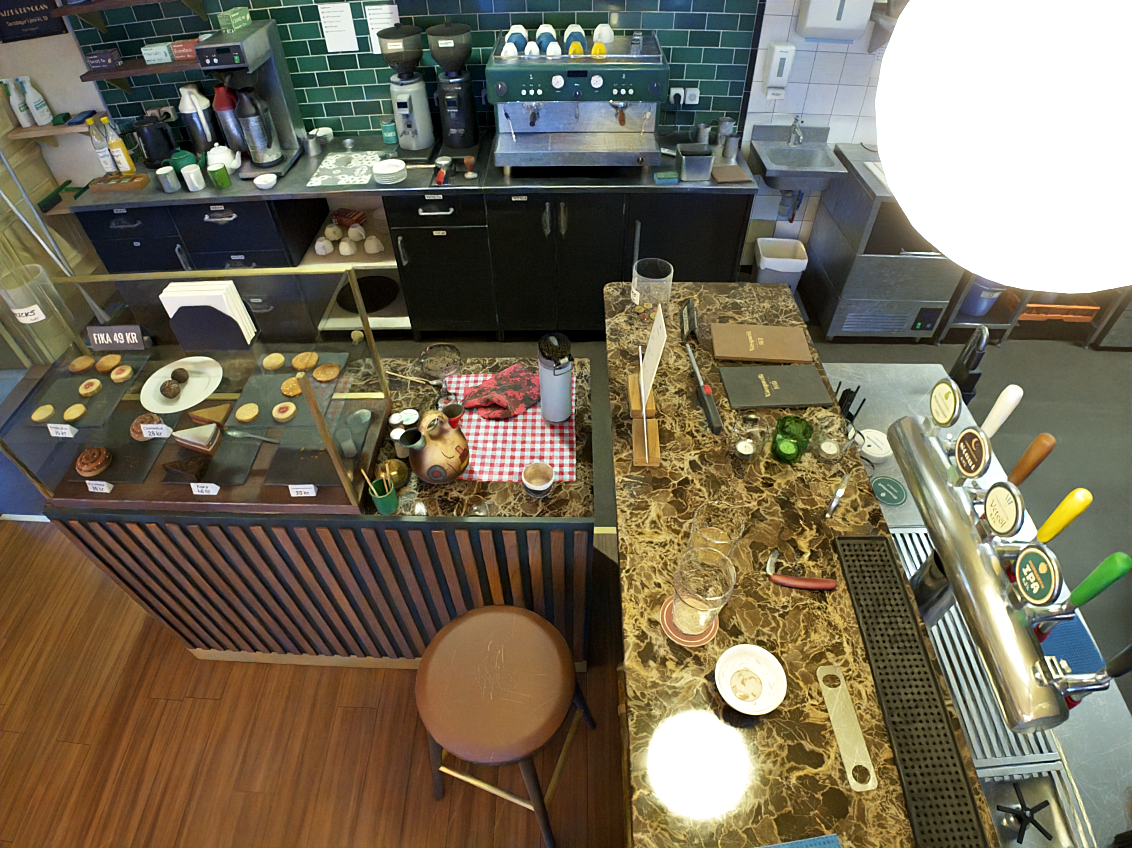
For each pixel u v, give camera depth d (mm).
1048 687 736
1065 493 2522
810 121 2961
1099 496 2504
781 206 3093
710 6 2600
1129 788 956
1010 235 334
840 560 1026
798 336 1437
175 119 2950
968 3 300
